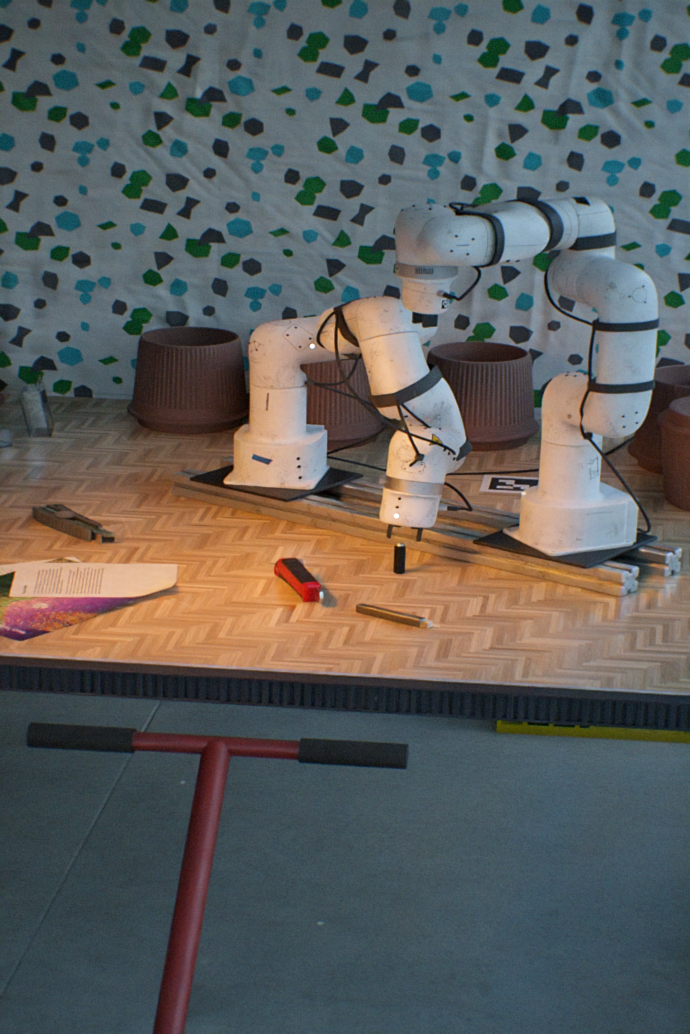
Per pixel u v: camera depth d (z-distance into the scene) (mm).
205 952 3887
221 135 4220
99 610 3350
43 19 4180
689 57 4078
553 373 4310
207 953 3884
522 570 3527
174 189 4265
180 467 4016
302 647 3232
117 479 3945
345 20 4121
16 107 4243
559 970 3851
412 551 3622
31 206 4307
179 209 4278
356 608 3361
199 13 4145
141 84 4203
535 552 3497
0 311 4386
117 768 4572
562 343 4288
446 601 3414
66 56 4199
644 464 4047
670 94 4105
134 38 4174
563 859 4234
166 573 3506
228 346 4183
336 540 3665
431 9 4098
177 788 4490
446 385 3519
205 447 4131
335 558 3585
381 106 4169
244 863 4197
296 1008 3721
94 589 3430
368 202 4234
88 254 4328
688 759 4661
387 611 3336
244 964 3852
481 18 4094
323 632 3287
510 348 4208
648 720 3089
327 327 3551
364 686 3116
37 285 4360
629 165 4157
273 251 4286
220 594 3425
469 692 3102
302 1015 3701
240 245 4289
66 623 3301
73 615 3331
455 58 4124
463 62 4125
